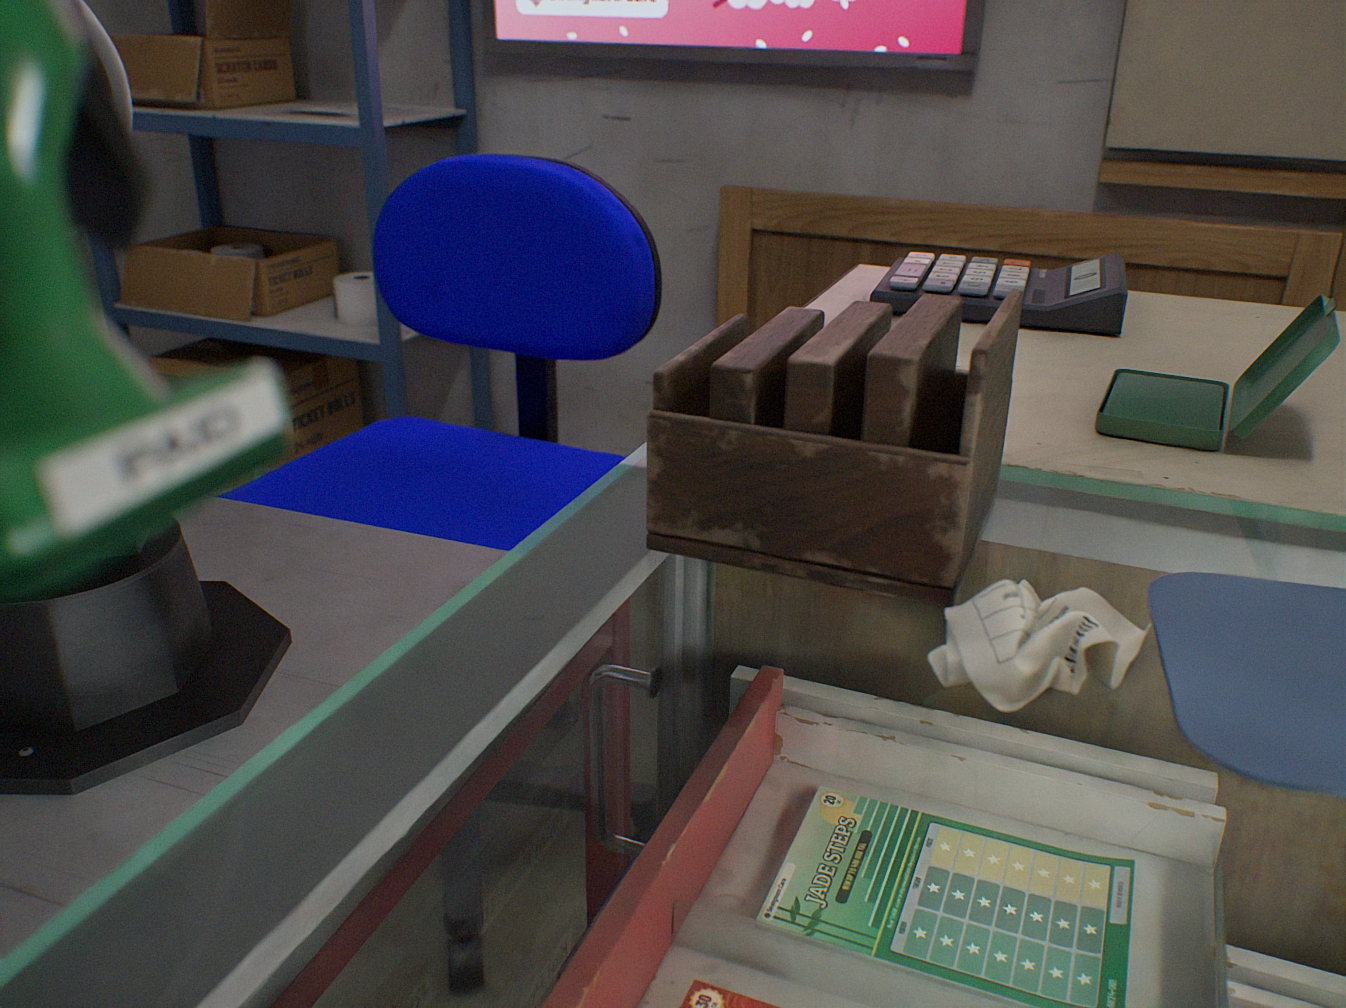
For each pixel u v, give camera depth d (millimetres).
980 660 369
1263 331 804
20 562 101
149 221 2650
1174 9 1686
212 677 634
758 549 452
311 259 2335
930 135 1936
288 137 2013
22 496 100
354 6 1872
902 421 417
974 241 1897
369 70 1907
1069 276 854
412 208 1489
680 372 461
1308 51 1643
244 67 2163
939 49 1847
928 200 1921
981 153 1916
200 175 2490
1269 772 340
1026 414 636
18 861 512
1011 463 569
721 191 2028
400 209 1498
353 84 2316
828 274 2020
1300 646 407
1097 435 607
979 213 1878
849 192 2022
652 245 1433
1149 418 601
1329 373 715
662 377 447
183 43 2075
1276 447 594
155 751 578
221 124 2057
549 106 2175
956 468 409
